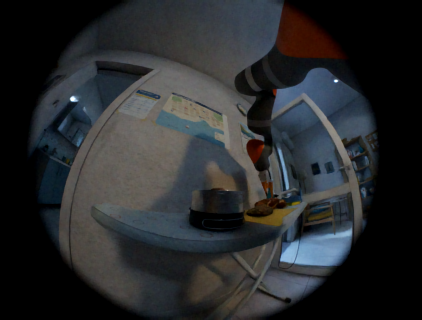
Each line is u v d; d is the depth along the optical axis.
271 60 0.134
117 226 0.092
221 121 0.849
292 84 0.150
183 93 0.768
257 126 0.408
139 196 0.348
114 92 1.269
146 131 0.479
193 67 1.192
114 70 0.609
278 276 0.266
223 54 0.948
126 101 0.467
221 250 0.099
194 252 0.096
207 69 1.216
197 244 0.104
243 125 1.039
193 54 0.981
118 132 0.391
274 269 0.385
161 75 0.746
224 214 0.167
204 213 0.178
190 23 0.515
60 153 0.529
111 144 0.353
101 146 0.319
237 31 0.573
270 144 0.487
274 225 0.147
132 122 0.451
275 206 0.402
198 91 0.901
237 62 1.032
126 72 0.691
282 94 1.315
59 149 0.498
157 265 0.227
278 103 1.530
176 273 0.236
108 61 0.457
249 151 0.534
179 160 0.514
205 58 1.039
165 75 0.775
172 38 0.711
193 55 0.997
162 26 0.504
